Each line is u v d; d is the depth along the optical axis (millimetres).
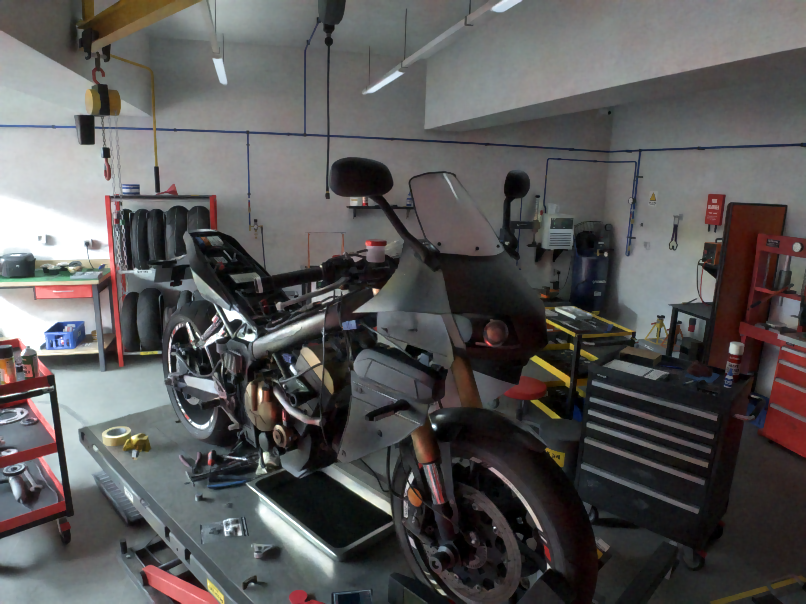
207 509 1879
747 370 4522
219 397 1857
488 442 1234
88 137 2786
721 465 2463
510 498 1355
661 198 5764
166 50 5079
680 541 2578
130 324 4990
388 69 5674
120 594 2341
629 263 6310
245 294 1901
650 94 2998
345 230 5941
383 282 1318
